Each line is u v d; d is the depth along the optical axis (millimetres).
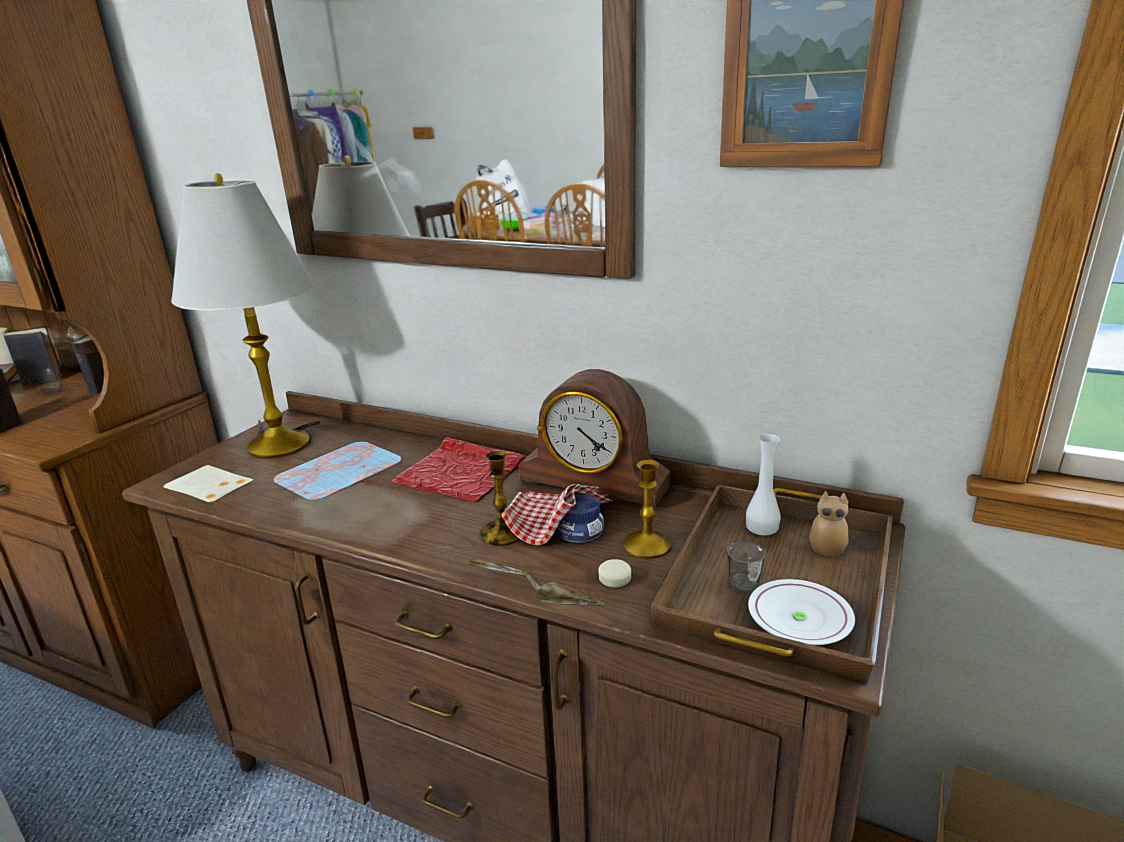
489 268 1538
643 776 1260
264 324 1926
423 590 1319
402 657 1423
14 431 1900
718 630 1061
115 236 1830
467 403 1734
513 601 1203
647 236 1385
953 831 1466
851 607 1143
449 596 1297
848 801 1111
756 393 1412
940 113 1118
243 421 2119
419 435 1786
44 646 2216
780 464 1448
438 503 1488
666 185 1333
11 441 1845
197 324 2040
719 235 1327
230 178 1780
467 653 1334
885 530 1275
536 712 1314
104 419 1872
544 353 1586
